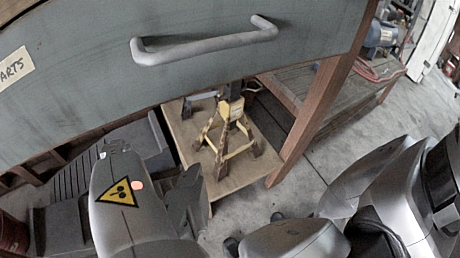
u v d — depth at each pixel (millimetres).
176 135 711
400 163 126
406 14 1644
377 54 1044
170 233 67
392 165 141
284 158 646
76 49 104
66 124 140
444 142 82
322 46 241
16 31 63
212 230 747
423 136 1116
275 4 158
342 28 230
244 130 624
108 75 134
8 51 66
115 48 122
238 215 793
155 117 869
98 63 122
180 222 86
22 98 96
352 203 297
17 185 696
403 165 118
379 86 772
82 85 126
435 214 71
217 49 124
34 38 77
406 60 1683
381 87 782
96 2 90
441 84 1960
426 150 109
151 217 69
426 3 1023
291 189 874
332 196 356
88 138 939
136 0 104
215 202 828
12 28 59
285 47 210
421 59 1455
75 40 99
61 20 83
